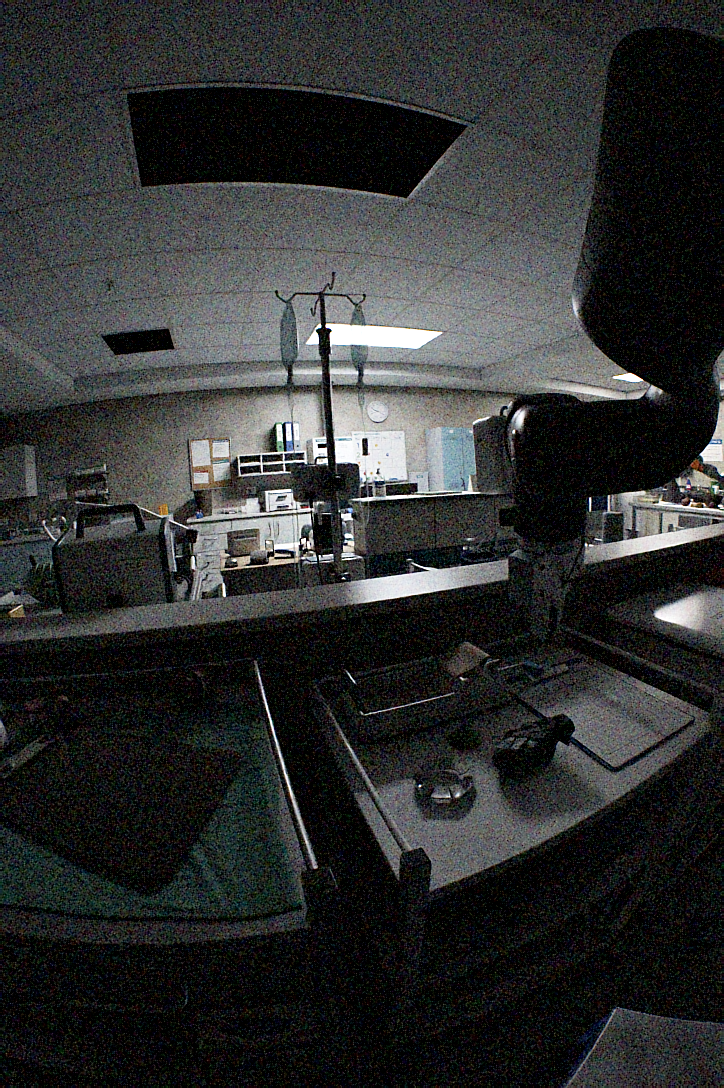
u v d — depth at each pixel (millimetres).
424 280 2482
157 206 1394
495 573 969
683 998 355
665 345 134
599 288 141
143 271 1980
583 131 883
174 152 1056
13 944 183
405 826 433
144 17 388
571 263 2019
